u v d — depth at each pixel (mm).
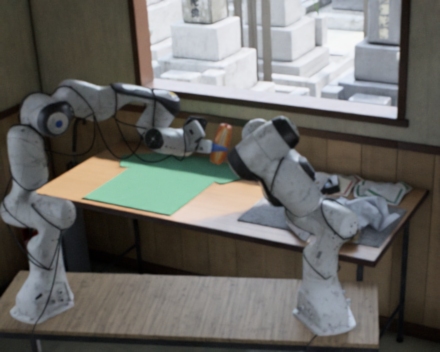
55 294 2792
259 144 2343
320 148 3526
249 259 3970
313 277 2634
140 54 3762
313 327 2638
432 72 3153
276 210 3244
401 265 3514
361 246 2964
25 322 2757
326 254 2582
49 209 2651
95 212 4317
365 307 2742
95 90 2625
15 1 3846
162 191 3451
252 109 3605
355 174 3501
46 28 3946
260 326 2673
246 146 2358
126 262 4362
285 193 2374
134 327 2702
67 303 2834
